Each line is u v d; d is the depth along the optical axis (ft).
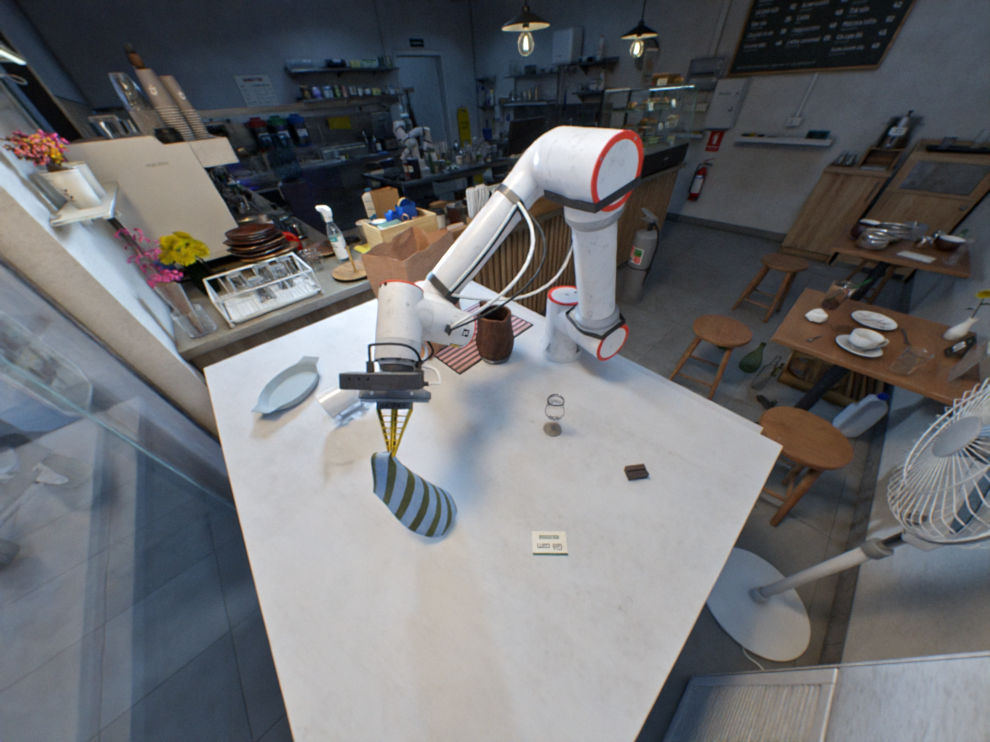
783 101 10.217
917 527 2.176
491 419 2.779
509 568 1.905
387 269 2.852
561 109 15.633
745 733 2.073
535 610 1.744
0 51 2.767
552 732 1.406
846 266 10.180
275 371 3.435
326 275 4.849
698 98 11.711
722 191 12.587
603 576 1.848
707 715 2.585
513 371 3.236
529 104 15.865
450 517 2.049
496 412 2.836
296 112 13.723
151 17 10.231
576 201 1.777
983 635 2.244
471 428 2.716
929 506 3.426
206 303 4.359
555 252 7.695
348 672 1.590
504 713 1.457
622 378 3.078
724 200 12.686
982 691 1.125
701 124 12.025
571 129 1.746
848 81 9.099
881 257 5.941
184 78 11.293
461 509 2.191
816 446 3.824
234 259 5.586
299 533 2.123
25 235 2.372
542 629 1.681
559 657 1.593
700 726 2.574
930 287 7.376
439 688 1.531
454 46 16.809
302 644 1.682
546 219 6.689
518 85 16.662
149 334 3.137
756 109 10.757
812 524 4.499
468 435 2.662
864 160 9.541
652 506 2.138
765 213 11.956
